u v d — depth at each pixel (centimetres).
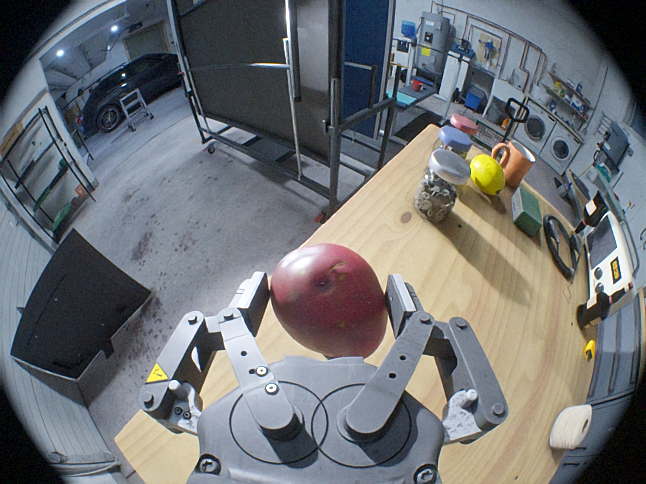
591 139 101.1
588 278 23.7
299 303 11.7
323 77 70.7
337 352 11.9
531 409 14.2
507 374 18.6
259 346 23.0
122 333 96.4
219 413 5.2
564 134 154.1
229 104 123.3
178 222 144.1
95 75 257.6
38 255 84.4
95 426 49.5
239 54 82.7
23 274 51.0
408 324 9.0
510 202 35.6
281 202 150.7
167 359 6.7
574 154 154.8
